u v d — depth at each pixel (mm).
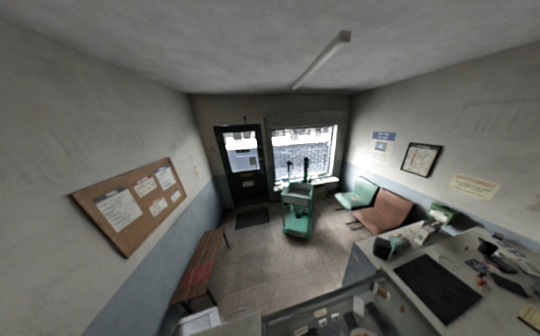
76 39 652
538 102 861
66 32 599
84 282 640
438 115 1400
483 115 1106
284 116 2224
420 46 903
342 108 2714
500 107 1016
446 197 1421
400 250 1086
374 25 687
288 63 1102
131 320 823
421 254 992
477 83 1112
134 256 906
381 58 1073
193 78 1319
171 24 612
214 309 930
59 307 547
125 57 857
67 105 662
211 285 1581
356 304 739
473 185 1214
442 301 722
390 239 1086
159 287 1066
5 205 457
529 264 841
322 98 2525
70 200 634
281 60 1043
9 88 492
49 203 565
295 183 2239
